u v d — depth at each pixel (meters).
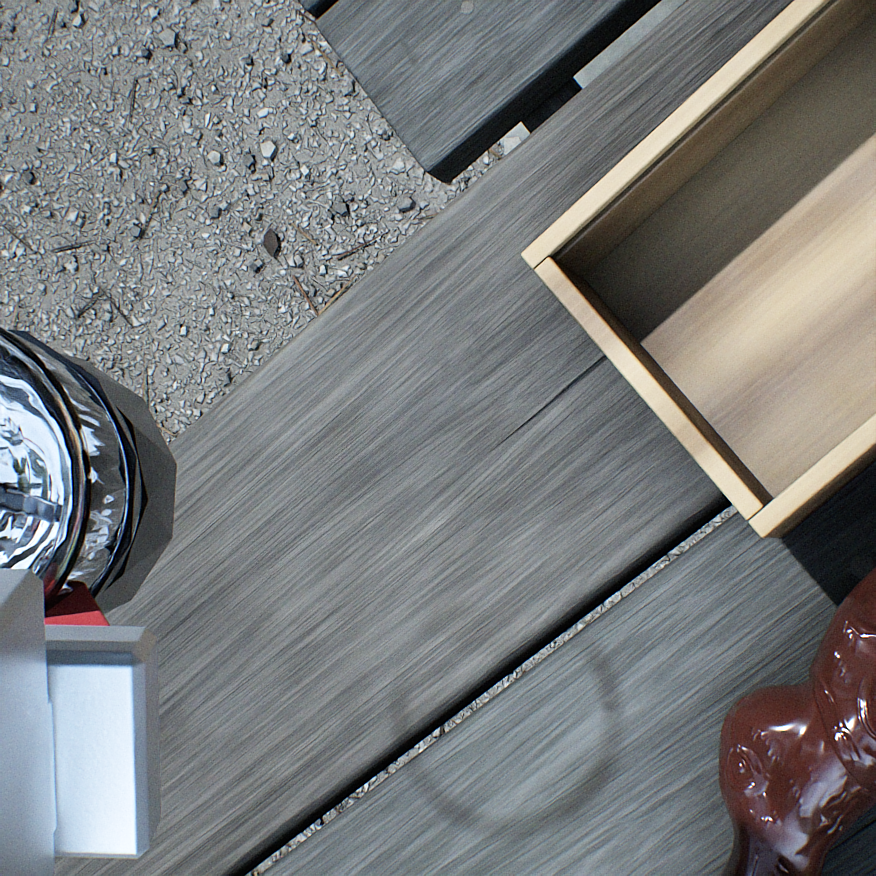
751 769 0.493
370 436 0.588
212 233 1.460
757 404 0.537
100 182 1.502
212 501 0.608
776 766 0.489
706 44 0.556
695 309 0.546
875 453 0.504
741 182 0.544
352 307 0.594
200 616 0.607
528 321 0.571
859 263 0.529
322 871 0.584
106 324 1.491
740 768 0.496
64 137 1.518
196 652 0.606
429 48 0.925
